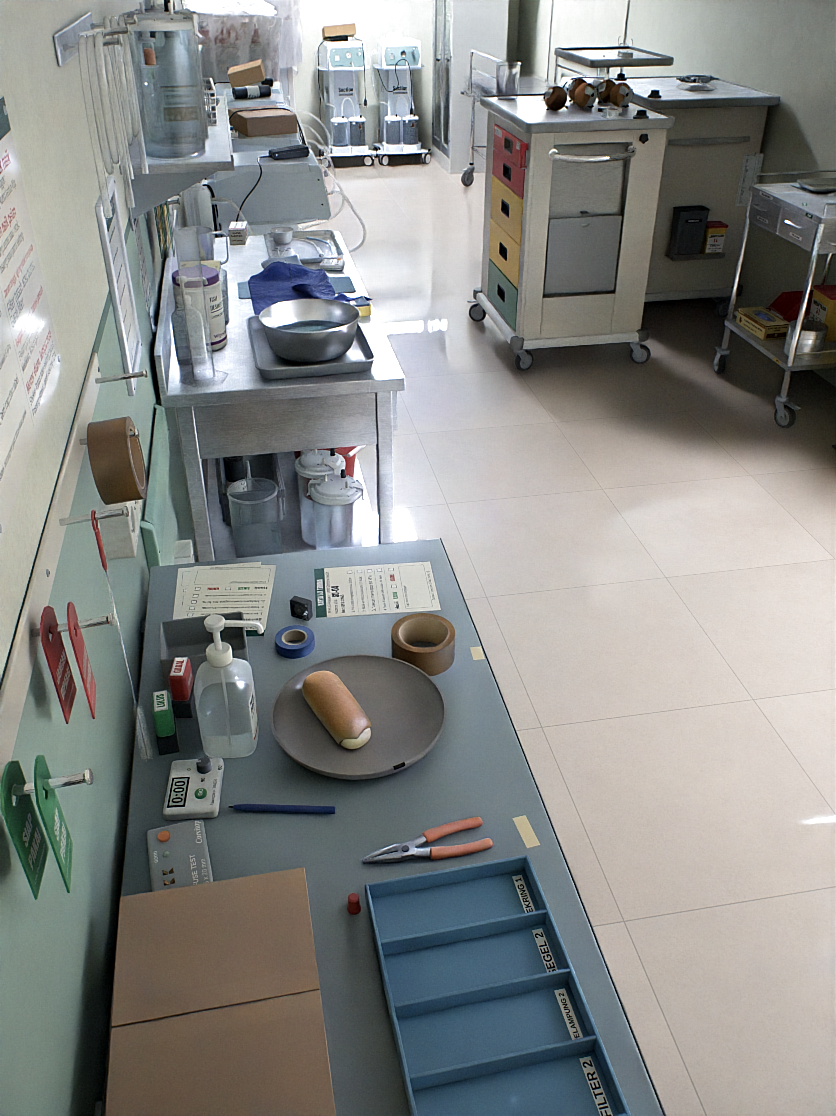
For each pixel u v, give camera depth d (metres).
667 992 1.883
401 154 9.075
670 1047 1.789
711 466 3.741
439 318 5.201
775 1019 1.835
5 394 0.880
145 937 0.988
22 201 1.033
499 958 1.055
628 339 4.529
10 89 1.043
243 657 1.442
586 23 6.903
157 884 1.111
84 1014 0.953
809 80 4.354
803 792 2.319
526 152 4.057
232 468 2.867
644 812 2.269
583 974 1.043
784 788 2.330
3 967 0.717
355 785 1.276
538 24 7.931
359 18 8.465
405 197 7.608
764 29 4.671
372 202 7.470
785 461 3.774
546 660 2.746
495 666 2.724
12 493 0.869
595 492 3.571
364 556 1.747
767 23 4.640
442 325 5.107
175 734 1.317
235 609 1.608
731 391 4.354
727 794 2.315
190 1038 0.897
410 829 1.213
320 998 0.929
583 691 2.632
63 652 0.912
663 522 3.387
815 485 3.609
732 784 2.342
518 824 1.219
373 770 1.285
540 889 1.103
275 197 3.800
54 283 1.179
